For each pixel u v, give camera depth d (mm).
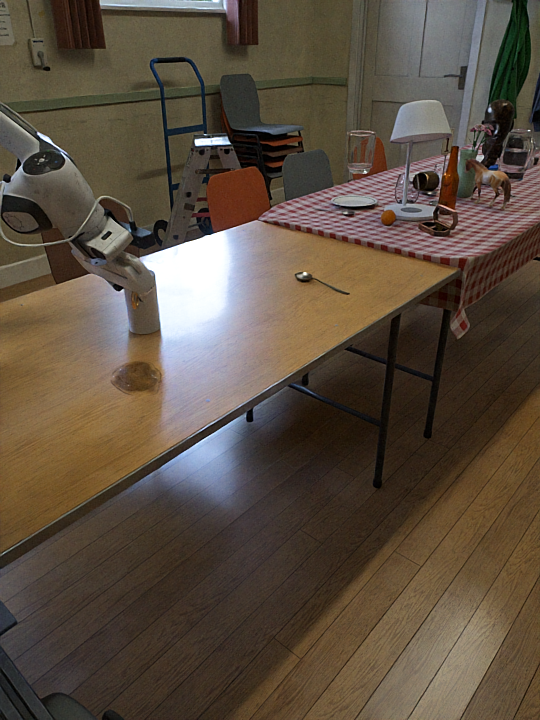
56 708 814
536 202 2134
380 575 1548
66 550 1636
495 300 3147
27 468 845
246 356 1135
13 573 1567
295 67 4685
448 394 2327
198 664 1333
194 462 1970
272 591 1507
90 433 918
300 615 1444
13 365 1113
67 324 1272
